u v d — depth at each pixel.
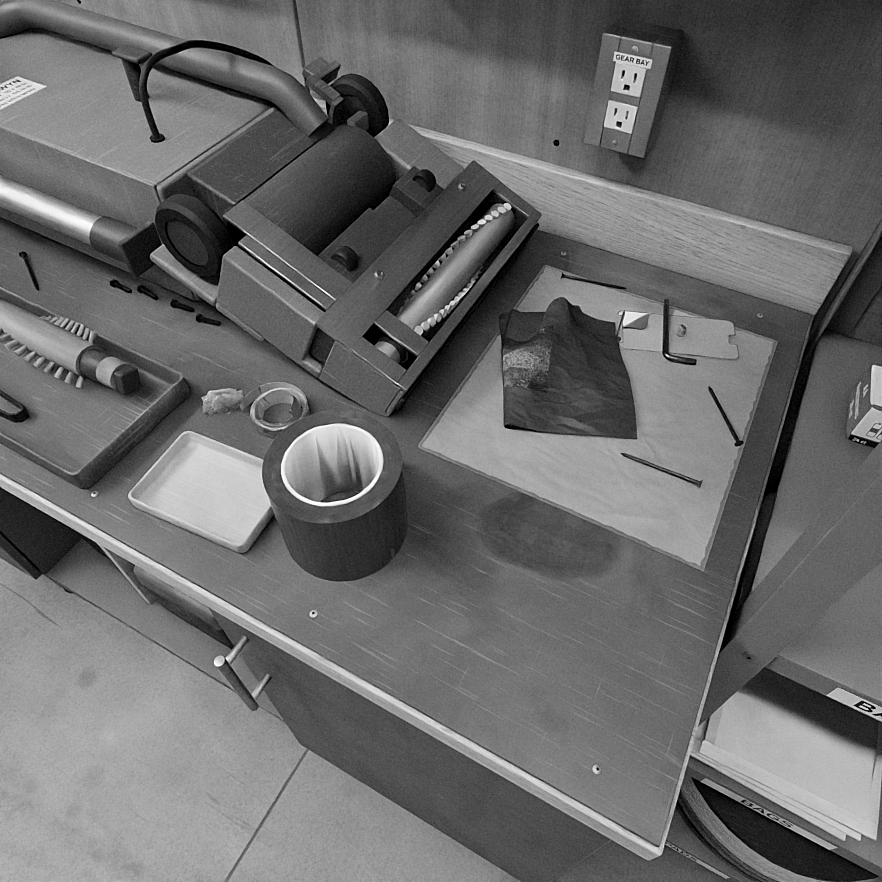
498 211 0.809
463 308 0.720
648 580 0.589
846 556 0.441
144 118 0.759
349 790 1.270
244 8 0.913
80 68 0.828
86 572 1.428
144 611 1.375
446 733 0.515
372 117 0.816
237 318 0.707
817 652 0.570
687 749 0.504
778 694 0.847
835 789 0.781
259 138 0.750
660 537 0.615
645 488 0.649
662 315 0.801
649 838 0.467
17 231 0.903
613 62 0.687
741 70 0.681
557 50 0.754
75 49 0.859
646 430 0.694
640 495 0.644
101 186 0.725
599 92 0.714
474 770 0.671
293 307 0.645
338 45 0.883
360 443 0.578
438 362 0.755
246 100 0.792
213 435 0.687
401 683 0.532
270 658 0.772
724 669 0.622
